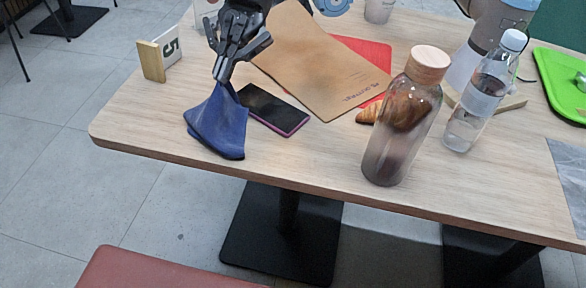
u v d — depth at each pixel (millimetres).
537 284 1220
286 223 1253
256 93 650
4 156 1485
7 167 1448
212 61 724
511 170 579
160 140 577
